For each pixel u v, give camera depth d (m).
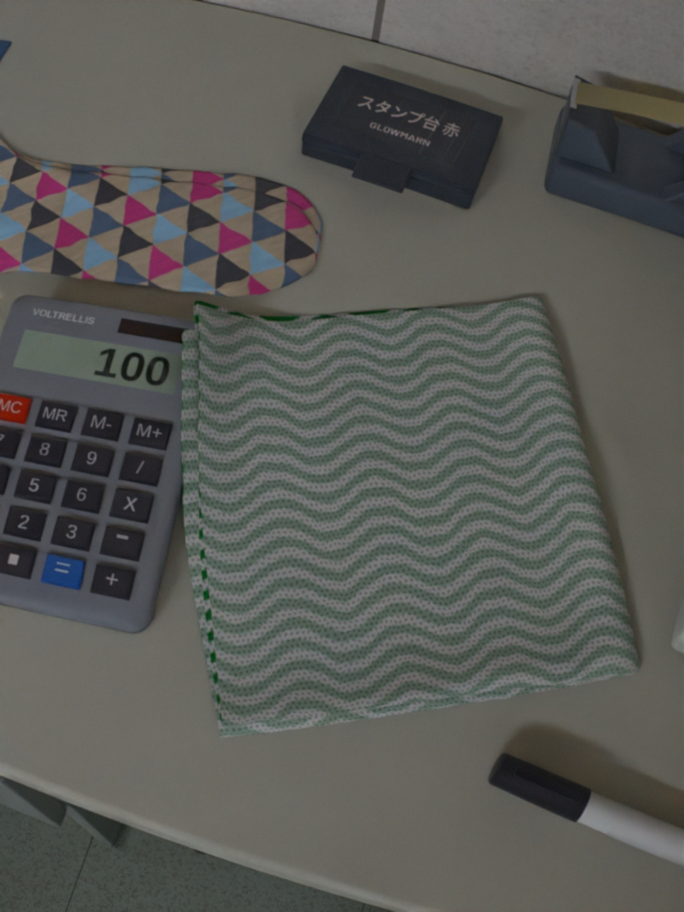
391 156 0.534
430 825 0.407
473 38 0.582
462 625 0.440
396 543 0.454
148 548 0.434
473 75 0.594
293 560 0.447
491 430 0.482
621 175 0.533
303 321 0.500
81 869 1.069
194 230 0.519
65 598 0.423
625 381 0.506
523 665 0.430
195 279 0.507
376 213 0.538
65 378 0.461
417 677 0.426
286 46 0.593
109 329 0.472
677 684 0.440
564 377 0.493
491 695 0.430
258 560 0.446
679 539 0.470
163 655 0.429
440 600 0.444
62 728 0.412
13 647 0.425
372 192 0.545
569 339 0.514
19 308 0.474
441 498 0.465
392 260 0.525
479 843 0.404
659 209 0.533
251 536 0.450
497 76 0.603
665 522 0.474
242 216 0.525
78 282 0.506
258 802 0.406
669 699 0.436
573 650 0.435
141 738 0.413
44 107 0.558
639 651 0.445
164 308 0.502
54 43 0.583
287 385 0.483
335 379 0.487
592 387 0.502
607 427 0.493
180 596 0.441
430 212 0.542
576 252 0.539
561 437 0.477
